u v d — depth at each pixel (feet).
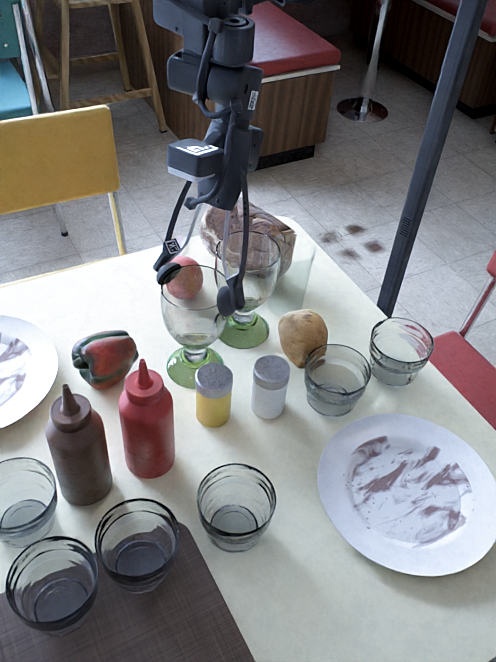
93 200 8.248
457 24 3.803
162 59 9.101
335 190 8.741
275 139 8.739
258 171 8.972
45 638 2.192
